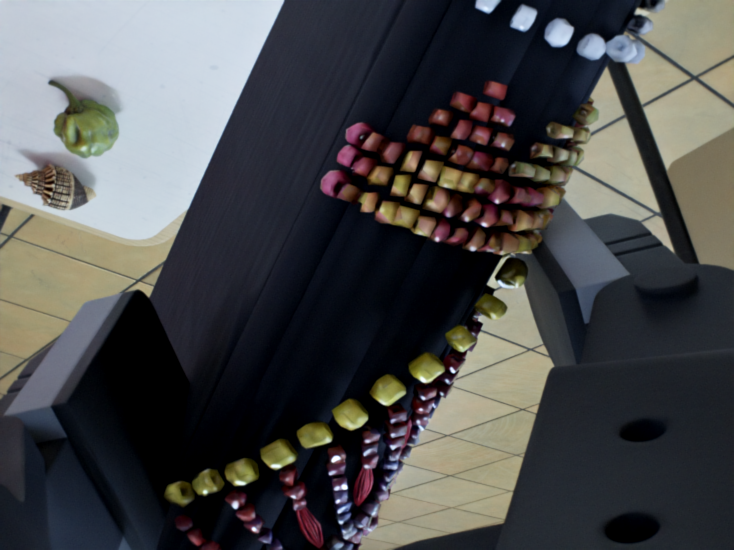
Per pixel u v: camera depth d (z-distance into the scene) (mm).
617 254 103
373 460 103
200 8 538
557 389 58
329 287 97
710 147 853
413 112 92
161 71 586
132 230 749
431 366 98
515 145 93
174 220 736
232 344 111
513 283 102
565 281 89
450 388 105
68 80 593
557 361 111
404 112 92
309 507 106
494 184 92
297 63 160
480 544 56
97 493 94
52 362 103
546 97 92
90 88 600
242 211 149
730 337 68
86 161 669
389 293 97
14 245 2100
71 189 664
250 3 534
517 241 96
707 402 52
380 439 105
